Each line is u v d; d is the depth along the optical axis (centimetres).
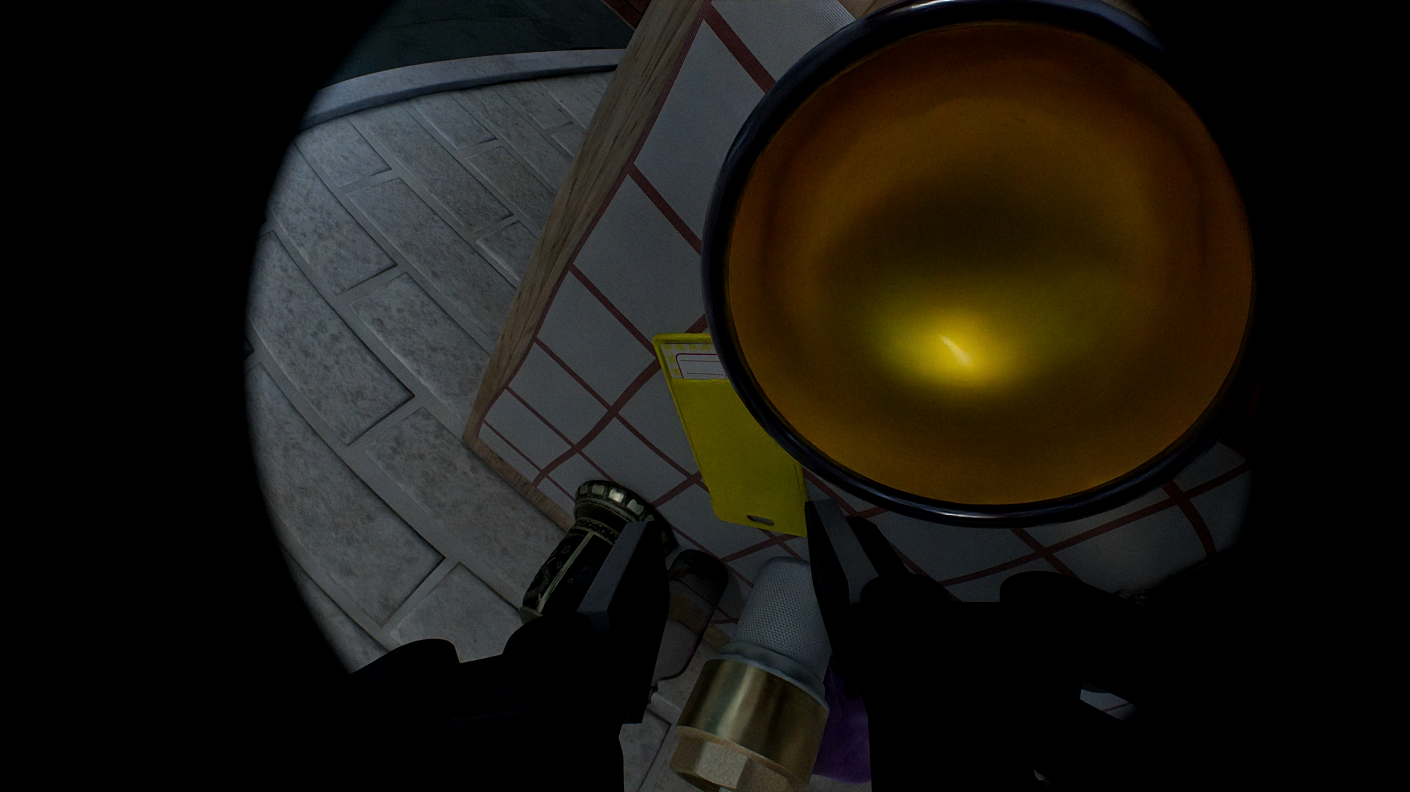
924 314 12.5
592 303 20.6
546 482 32.6
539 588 24.4
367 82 44.0
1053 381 10.8
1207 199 6.3
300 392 29.3
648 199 16.5
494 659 6.0
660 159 15.5
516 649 5.6
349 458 29.8
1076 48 5.9
